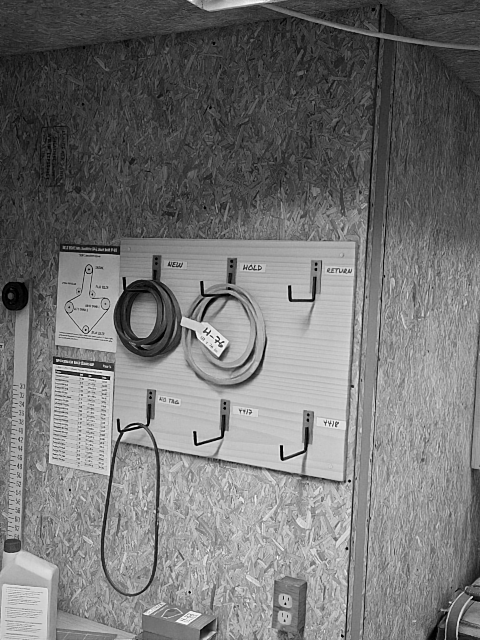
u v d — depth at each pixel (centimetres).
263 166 185.3
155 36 200.0
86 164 212.1
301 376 179.1
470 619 236.2
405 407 203.8
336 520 177.6
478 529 286.6
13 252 226.1
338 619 177.8
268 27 184.0
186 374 194.7
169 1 175.0
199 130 194.0
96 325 210.9
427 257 211.7
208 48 192.3
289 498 183.4
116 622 209.6
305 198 180.0
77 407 214.7
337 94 175.7
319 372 176.8
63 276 216.4
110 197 208.2
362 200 173.2
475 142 247.0
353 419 175.1
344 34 174.6
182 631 185.9
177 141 197.3
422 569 227.0
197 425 193.4
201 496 195.5
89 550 213.8
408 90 189.5
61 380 217.4
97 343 210.9
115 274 207.4
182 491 198.3
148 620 190.2
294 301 167.5
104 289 209.3
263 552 187.1
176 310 192.6
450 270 232.2
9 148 226.1
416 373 210.1
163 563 201.6
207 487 194.6
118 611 209.2
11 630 192.8
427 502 227.1
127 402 204.0
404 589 213.2
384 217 181.0
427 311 215.0
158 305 191.6
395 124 183.3
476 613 240.5
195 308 193.1
